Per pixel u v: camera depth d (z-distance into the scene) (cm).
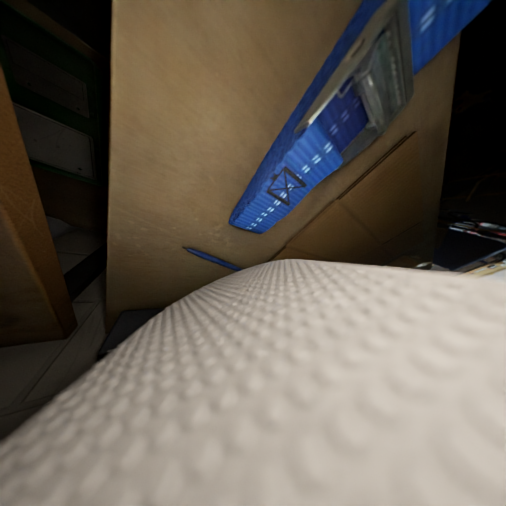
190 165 9.6
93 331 26.6
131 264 15.0
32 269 12.4
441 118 12.1
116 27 5.4
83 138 30.3
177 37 5.9
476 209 154.0
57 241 39.0
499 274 370.6
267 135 9.5
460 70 72.1
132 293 19.2
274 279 5.7
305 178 9.2
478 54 69.0
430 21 5.5
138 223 11.7
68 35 22.2
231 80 7.2
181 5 5.4
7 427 16.2
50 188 35.7
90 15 38.0
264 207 10.2
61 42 21.8
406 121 11.4
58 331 21.4
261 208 10.3
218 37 6.2
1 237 9.7
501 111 98.1
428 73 9.3
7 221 9.2
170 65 6.4
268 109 8.5
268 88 7.8
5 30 20.6
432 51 6.2
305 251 22.6
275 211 10.7
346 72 5.3
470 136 107.6
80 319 27.2
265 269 8.0
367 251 30.5
